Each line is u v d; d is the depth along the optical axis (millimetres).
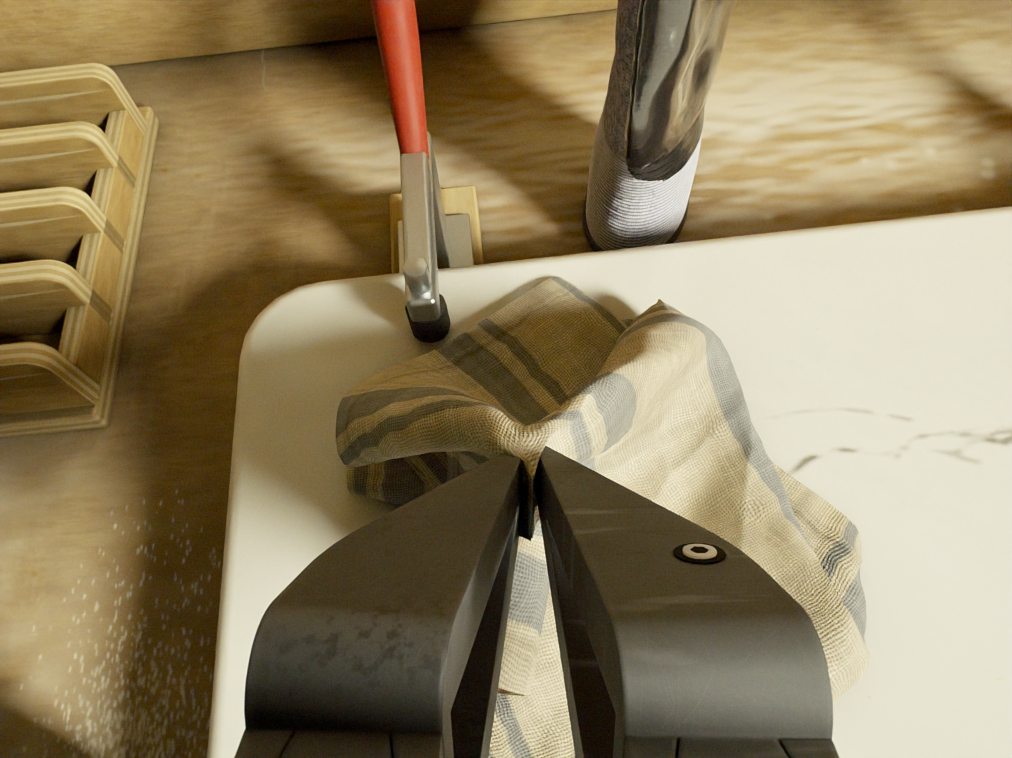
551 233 340
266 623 72
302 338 254
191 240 351
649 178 273
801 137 358
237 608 212
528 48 399
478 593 88
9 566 282
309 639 70
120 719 255
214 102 394
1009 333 238
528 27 406
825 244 259
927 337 239
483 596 92
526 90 384
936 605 202
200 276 341
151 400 312
